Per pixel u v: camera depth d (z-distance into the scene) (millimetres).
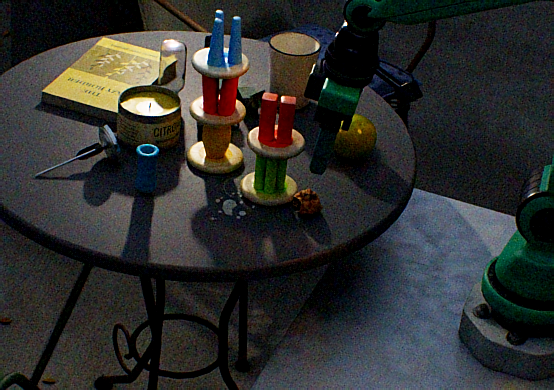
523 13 4151
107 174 1960
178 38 2314
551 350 1855
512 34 4029
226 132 1972
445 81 3757
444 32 3999
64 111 2089
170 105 2030
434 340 1923
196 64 1909
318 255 1851
